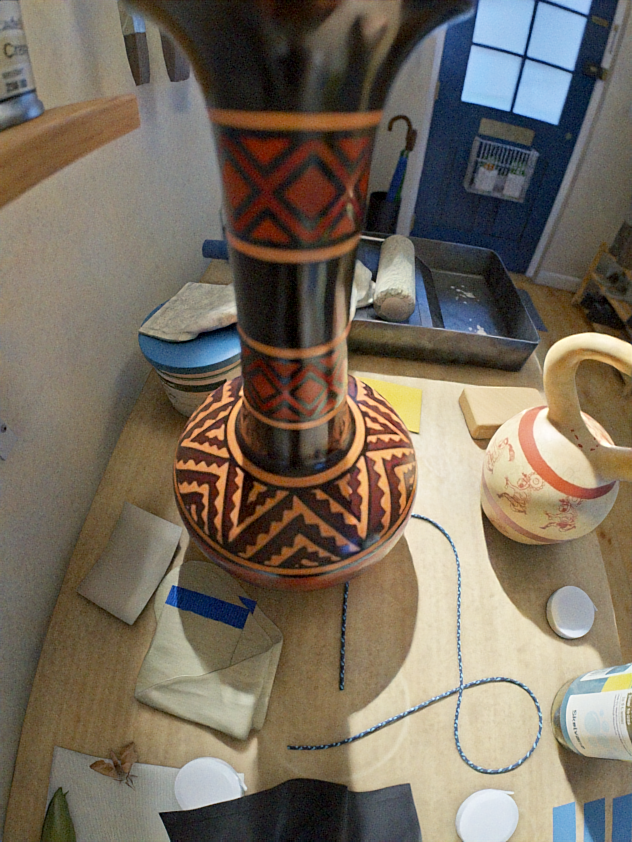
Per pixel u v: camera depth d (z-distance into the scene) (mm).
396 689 276
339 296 159
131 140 364
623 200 1692
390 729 255
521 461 297
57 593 327
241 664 267
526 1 1074
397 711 265
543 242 2065
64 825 162
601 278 1838
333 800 201
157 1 59
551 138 1578
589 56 1191
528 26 1169
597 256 1824
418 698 271
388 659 292
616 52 1113
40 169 103
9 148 86
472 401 445
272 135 98
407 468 275
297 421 210
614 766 215
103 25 243
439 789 222
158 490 382
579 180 1672
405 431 298
